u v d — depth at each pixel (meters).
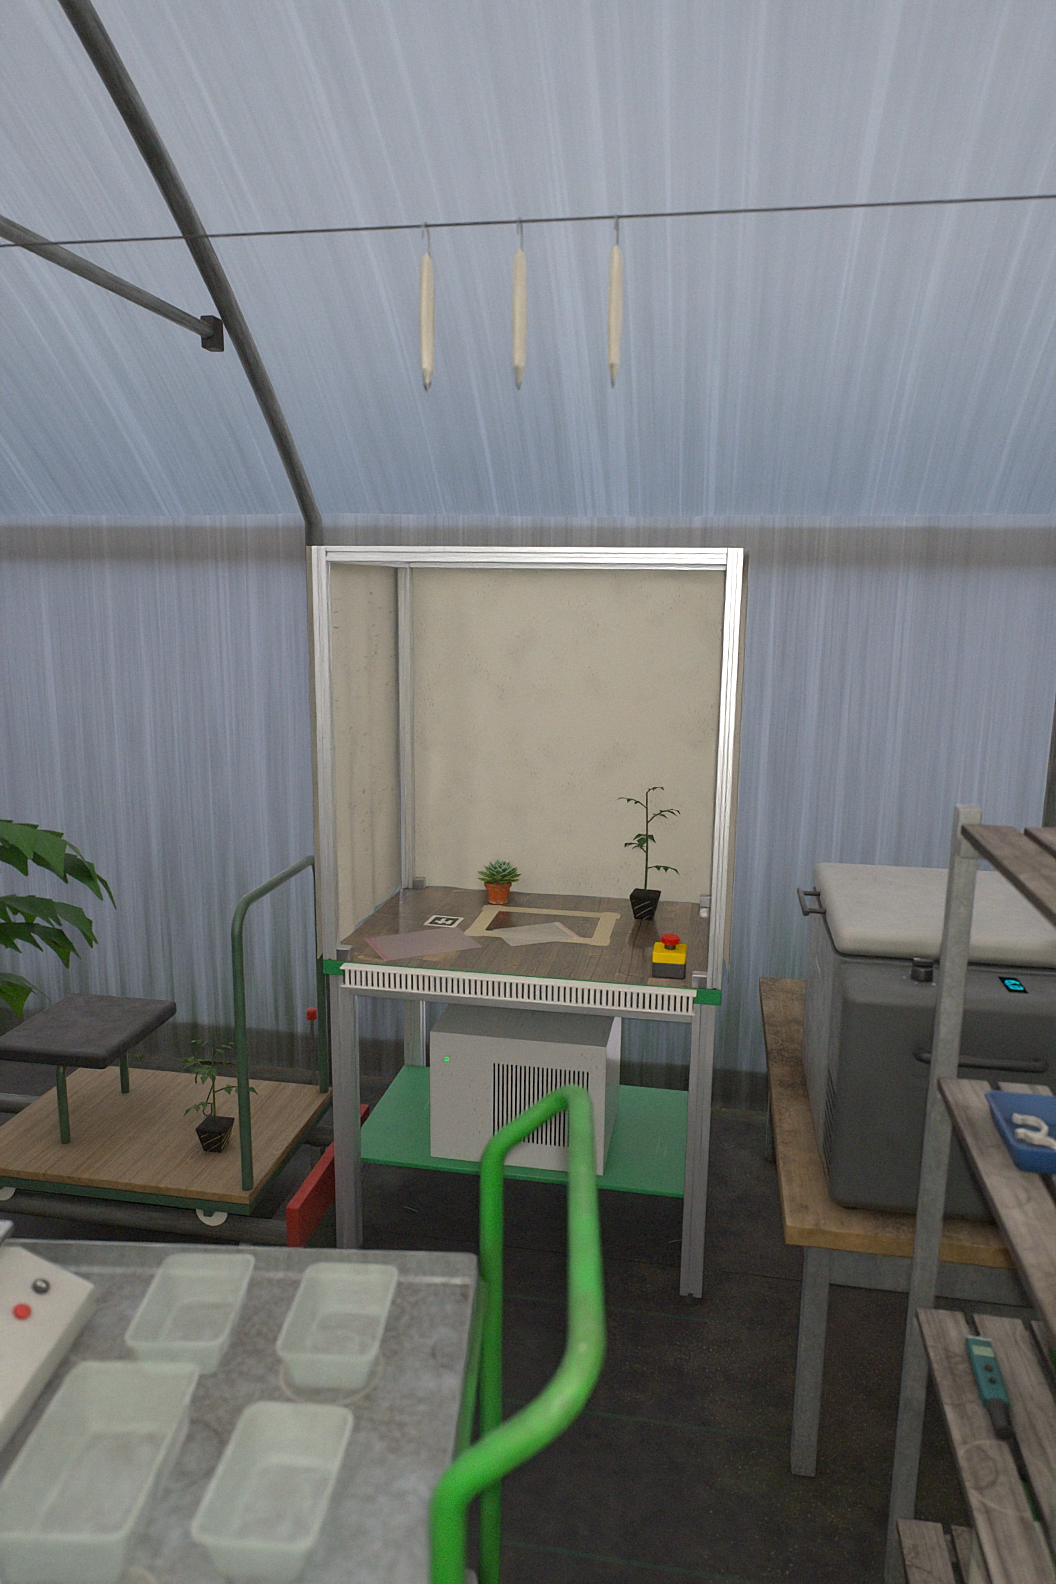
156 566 3.106
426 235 2.219
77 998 2.721
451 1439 0.965
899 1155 1.719
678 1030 3.102
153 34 1.885
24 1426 1.018
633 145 1.984
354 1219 2.407
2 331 2.579
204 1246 1.242
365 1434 1.013
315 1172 2.442
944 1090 1.428
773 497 2.731
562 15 1.775
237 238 2.281
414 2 1.778
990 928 1.815
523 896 2.772
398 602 2.689
